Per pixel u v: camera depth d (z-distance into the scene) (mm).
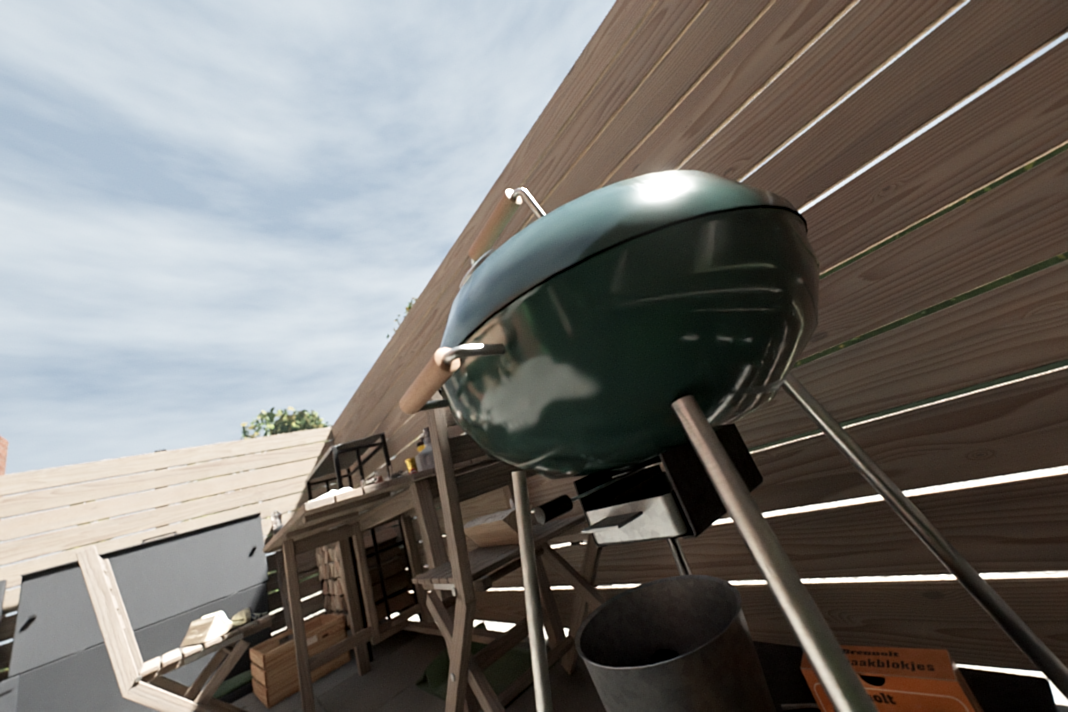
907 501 438
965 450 608
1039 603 561
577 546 1270
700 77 897
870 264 683
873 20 665
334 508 1055
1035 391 554
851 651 394
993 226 576
